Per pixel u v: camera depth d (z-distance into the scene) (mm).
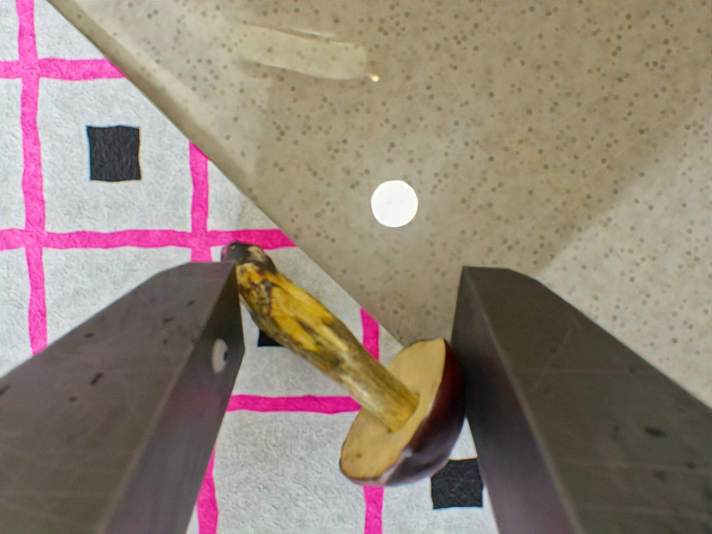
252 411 115
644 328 117
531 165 116
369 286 118
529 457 60
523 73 116
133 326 76
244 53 117
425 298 118
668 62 115
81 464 53
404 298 118
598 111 115
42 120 114
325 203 117
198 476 75
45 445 55
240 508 116
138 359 69
